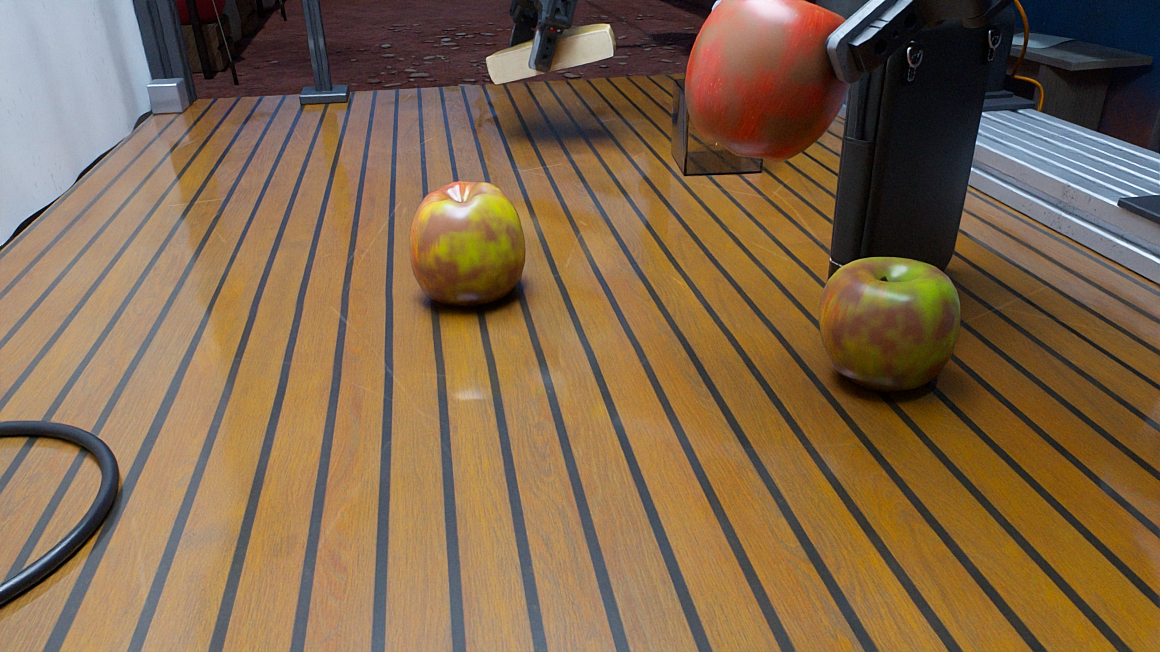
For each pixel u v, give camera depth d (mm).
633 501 403
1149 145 3109
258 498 411
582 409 474
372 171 876
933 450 434
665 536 381
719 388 491
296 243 703
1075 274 620
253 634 336
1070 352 520
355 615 344
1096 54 3047
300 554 376
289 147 962
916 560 365
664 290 609
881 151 509
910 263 482
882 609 341
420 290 617
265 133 1018
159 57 1121
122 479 426
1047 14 3506
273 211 773
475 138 983
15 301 613
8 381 514
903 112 505
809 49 357
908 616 338
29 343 556
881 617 338
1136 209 607
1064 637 328
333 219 752
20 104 766
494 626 337
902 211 540
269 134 1014
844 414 465
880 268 485
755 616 339
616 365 516
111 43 1007
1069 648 323
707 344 537
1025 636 329
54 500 413
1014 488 407
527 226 728
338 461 436
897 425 455
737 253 667
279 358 532
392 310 589
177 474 429
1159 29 3013
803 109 367
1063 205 691
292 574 365
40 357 539
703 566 364
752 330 553
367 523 393
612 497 406
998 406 469
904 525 385
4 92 744
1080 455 429
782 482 414
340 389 498
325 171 879
